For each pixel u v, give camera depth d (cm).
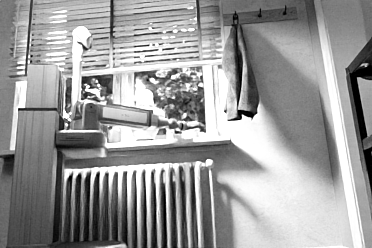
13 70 242.8
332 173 203.4
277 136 214.4
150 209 197.8
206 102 248.7
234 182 210.3
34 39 275.2
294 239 198.2
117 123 186.3
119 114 185.2
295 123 215.2
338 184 194.5
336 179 197.2
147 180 202.1
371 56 154.3
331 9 197.3
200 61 225.7
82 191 204.7
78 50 206.6
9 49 245.7
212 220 197.4
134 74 263.9
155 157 219.8
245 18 235.6
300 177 206.6
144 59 234.4
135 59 233.9
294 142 212.3
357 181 172.1
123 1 245.9
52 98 170.2
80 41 206.9
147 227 195.5
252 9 238.8
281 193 205.5
